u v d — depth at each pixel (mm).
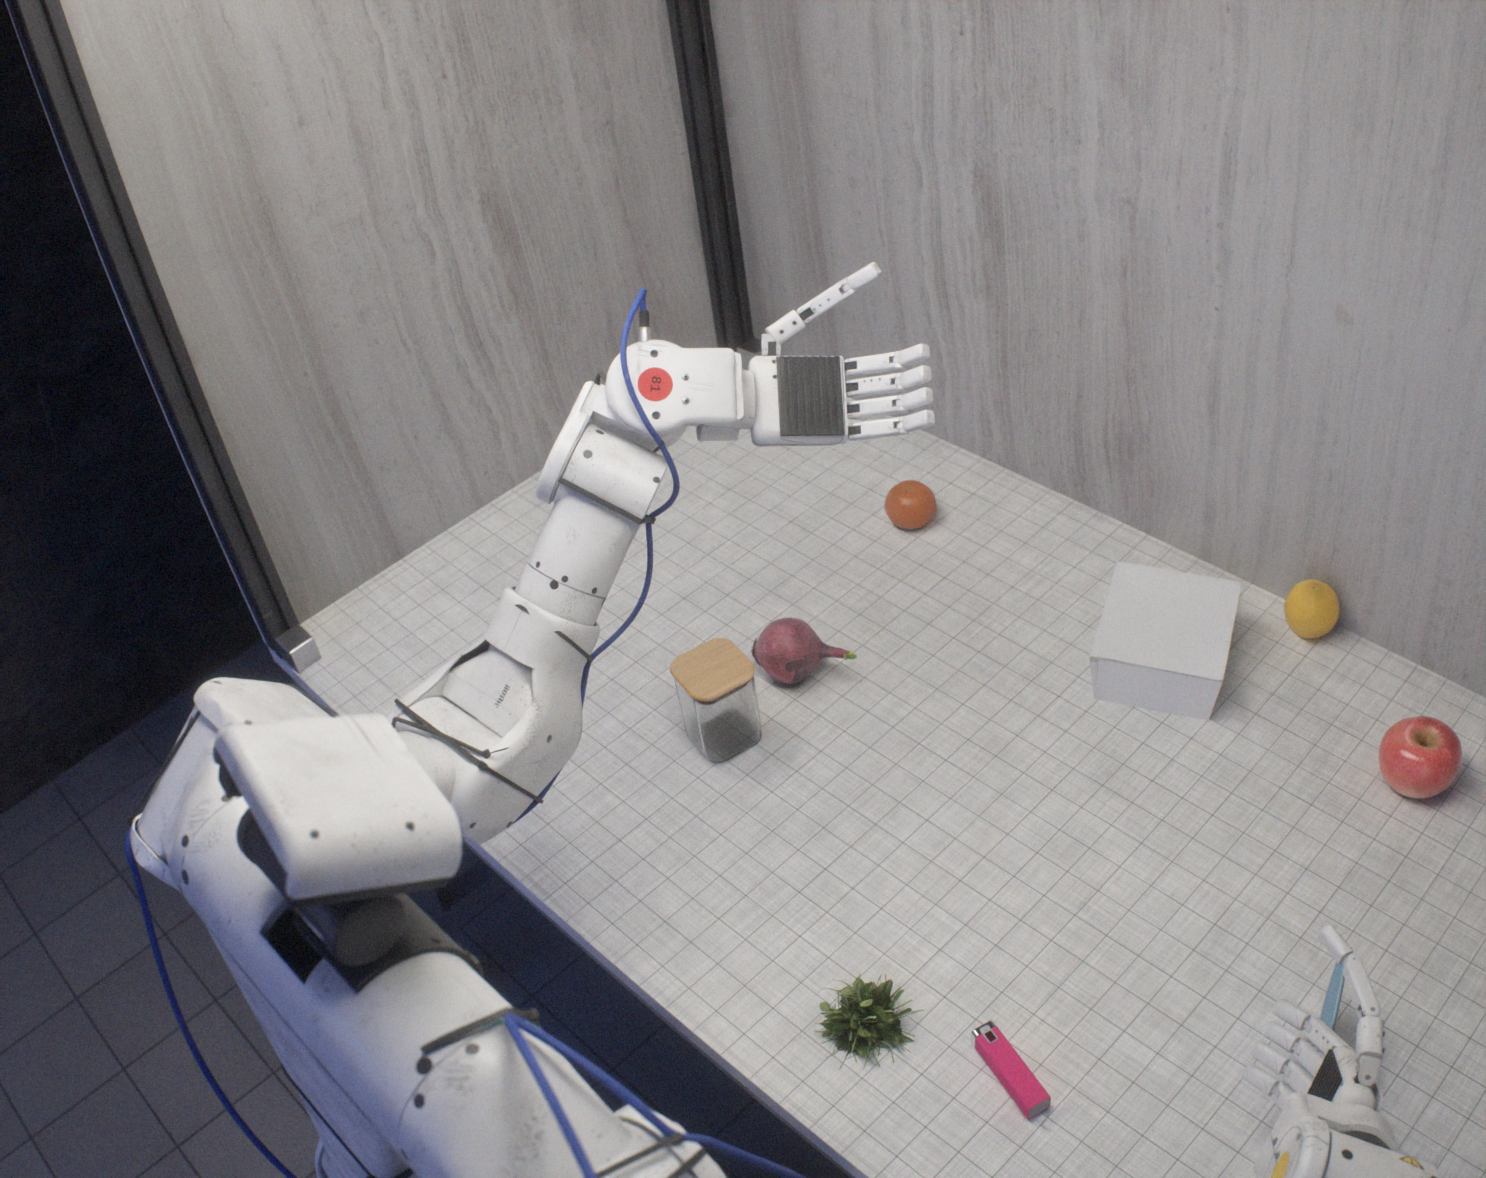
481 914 2317
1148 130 1335
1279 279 1315
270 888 777
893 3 1486
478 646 1227
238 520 1546
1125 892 1267
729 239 1924
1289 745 1373
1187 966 1195
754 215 1878
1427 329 1215
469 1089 667
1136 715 1434
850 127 1648
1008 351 1662
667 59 1748
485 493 1844
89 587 2576
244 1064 2122
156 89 1292
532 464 1883
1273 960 1185
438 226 1613
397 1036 693
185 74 1308
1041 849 1319
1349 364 1305
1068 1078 1128
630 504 1169
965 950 1243
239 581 1609
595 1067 689
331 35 1405
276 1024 784
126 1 1229
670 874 1352
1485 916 1180
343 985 722
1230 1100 1088
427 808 704
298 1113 2045
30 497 2409
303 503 1640
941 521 1715
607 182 1767
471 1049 683
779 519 1755
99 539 2552
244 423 1535
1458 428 1245
